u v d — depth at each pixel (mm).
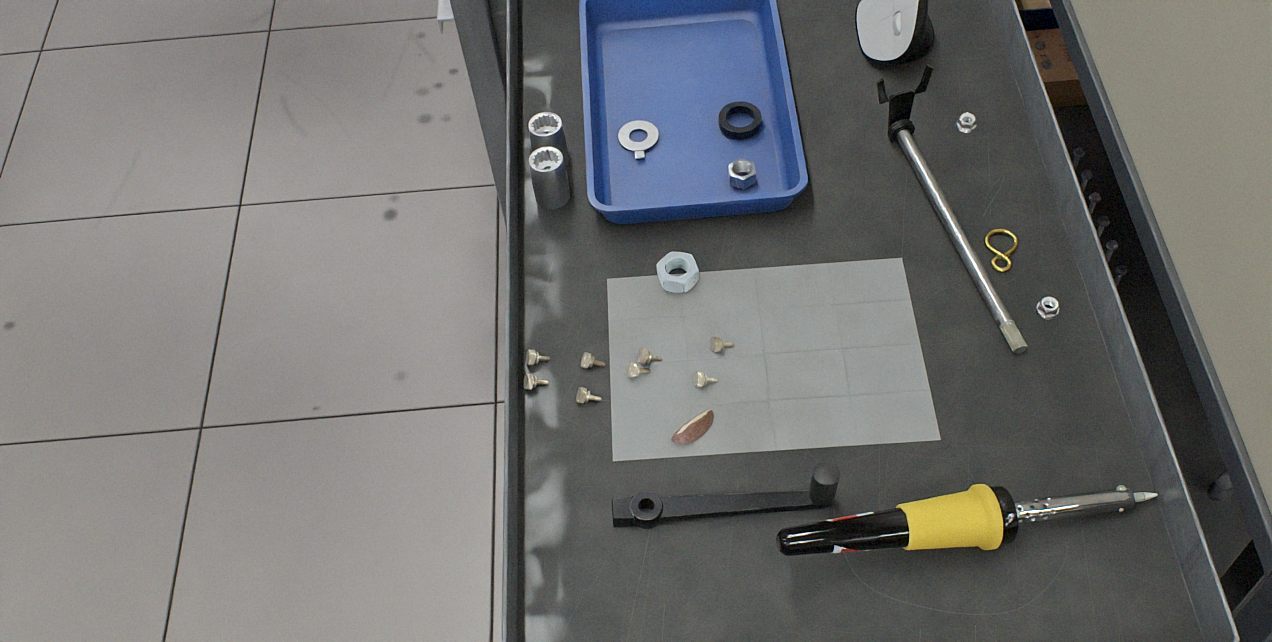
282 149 2226
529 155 1075
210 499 1819
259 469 1844
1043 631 804
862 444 890
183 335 1996
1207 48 827
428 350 1951
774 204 1005
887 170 1041
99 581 1753
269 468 1844
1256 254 784
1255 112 769
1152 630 800
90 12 2477
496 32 1443
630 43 1149
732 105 1079
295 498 1812
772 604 824
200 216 2143
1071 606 813
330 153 2214
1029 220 1001
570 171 1062
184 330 2002
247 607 1717
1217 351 852
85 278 2077
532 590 840
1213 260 846
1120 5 971
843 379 923
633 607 829
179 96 2321
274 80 2332
